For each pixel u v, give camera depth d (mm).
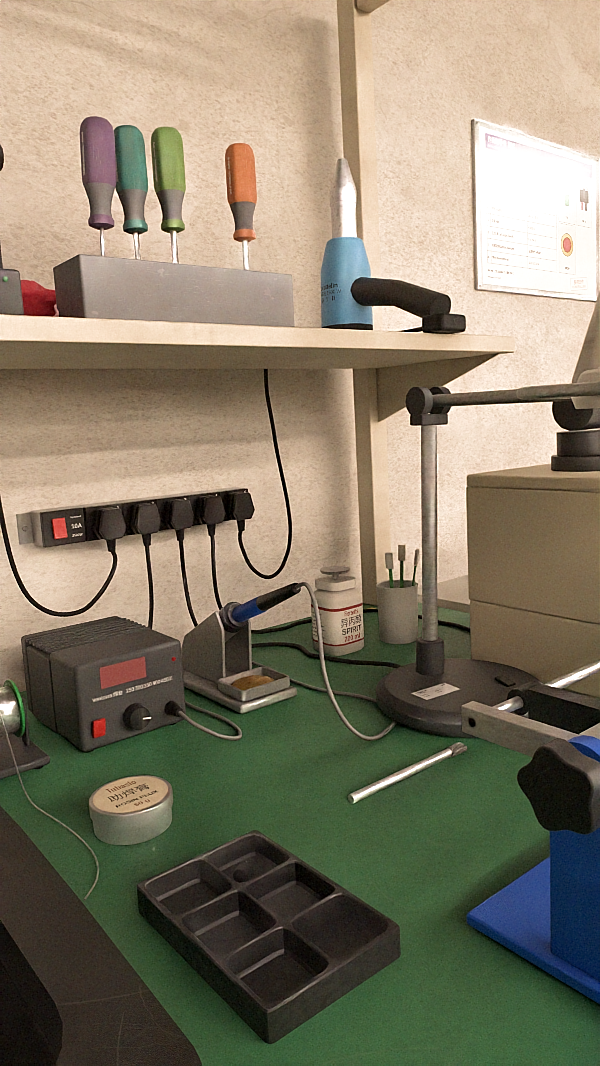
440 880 523
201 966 440
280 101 1186
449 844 565
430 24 1379
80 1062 267
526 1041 386
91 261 733
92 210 763
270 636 1139
